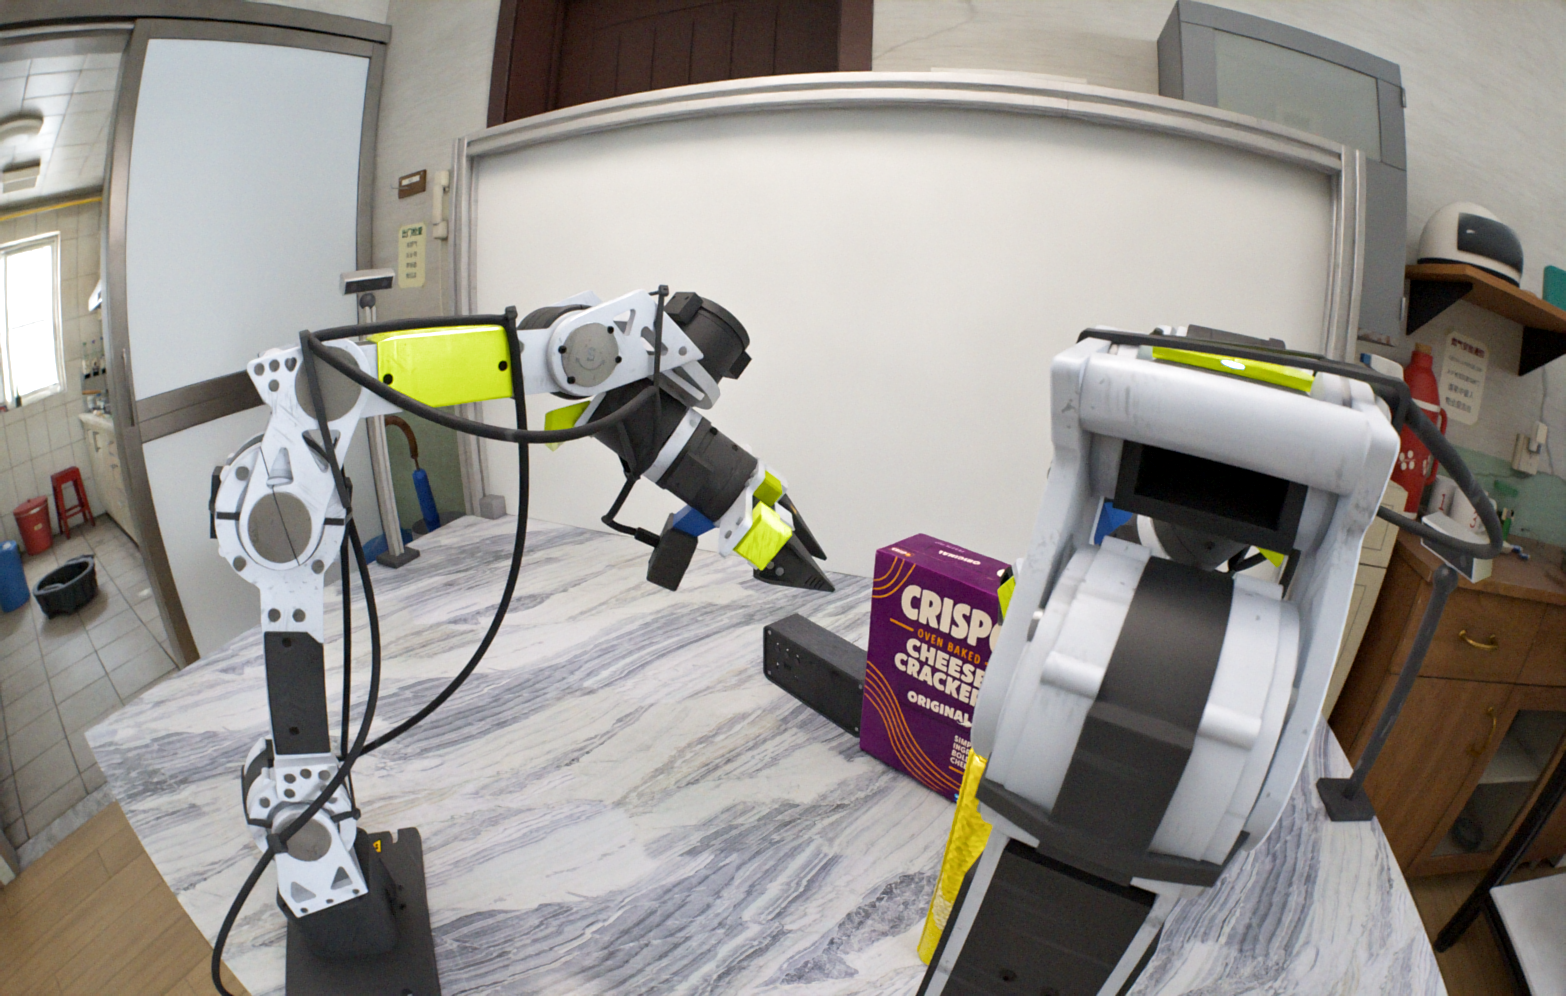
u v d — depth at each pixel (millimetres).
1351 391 112
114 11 435
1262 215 631
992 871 157
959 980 166
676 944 378
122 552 2153
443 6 1291
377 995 270
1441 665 735
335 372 241
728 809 515
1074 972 143
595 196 885
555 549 1001
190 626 1169
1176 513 142
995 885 157
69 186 1588
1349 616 843
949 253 779
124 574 1944
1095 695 113
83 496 2299
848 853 474
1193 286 696
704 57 1350
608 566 954
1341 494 102
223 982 605
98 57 764
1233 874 412
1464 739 741
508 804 485
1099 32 929
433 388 288
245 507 221
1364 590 821
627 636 772
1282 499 130
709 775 554
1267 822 103
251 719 500
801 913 414
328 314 1542
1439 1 563
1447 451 103
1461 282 678
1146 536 321
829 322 855
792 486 949
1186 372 118
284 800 255
